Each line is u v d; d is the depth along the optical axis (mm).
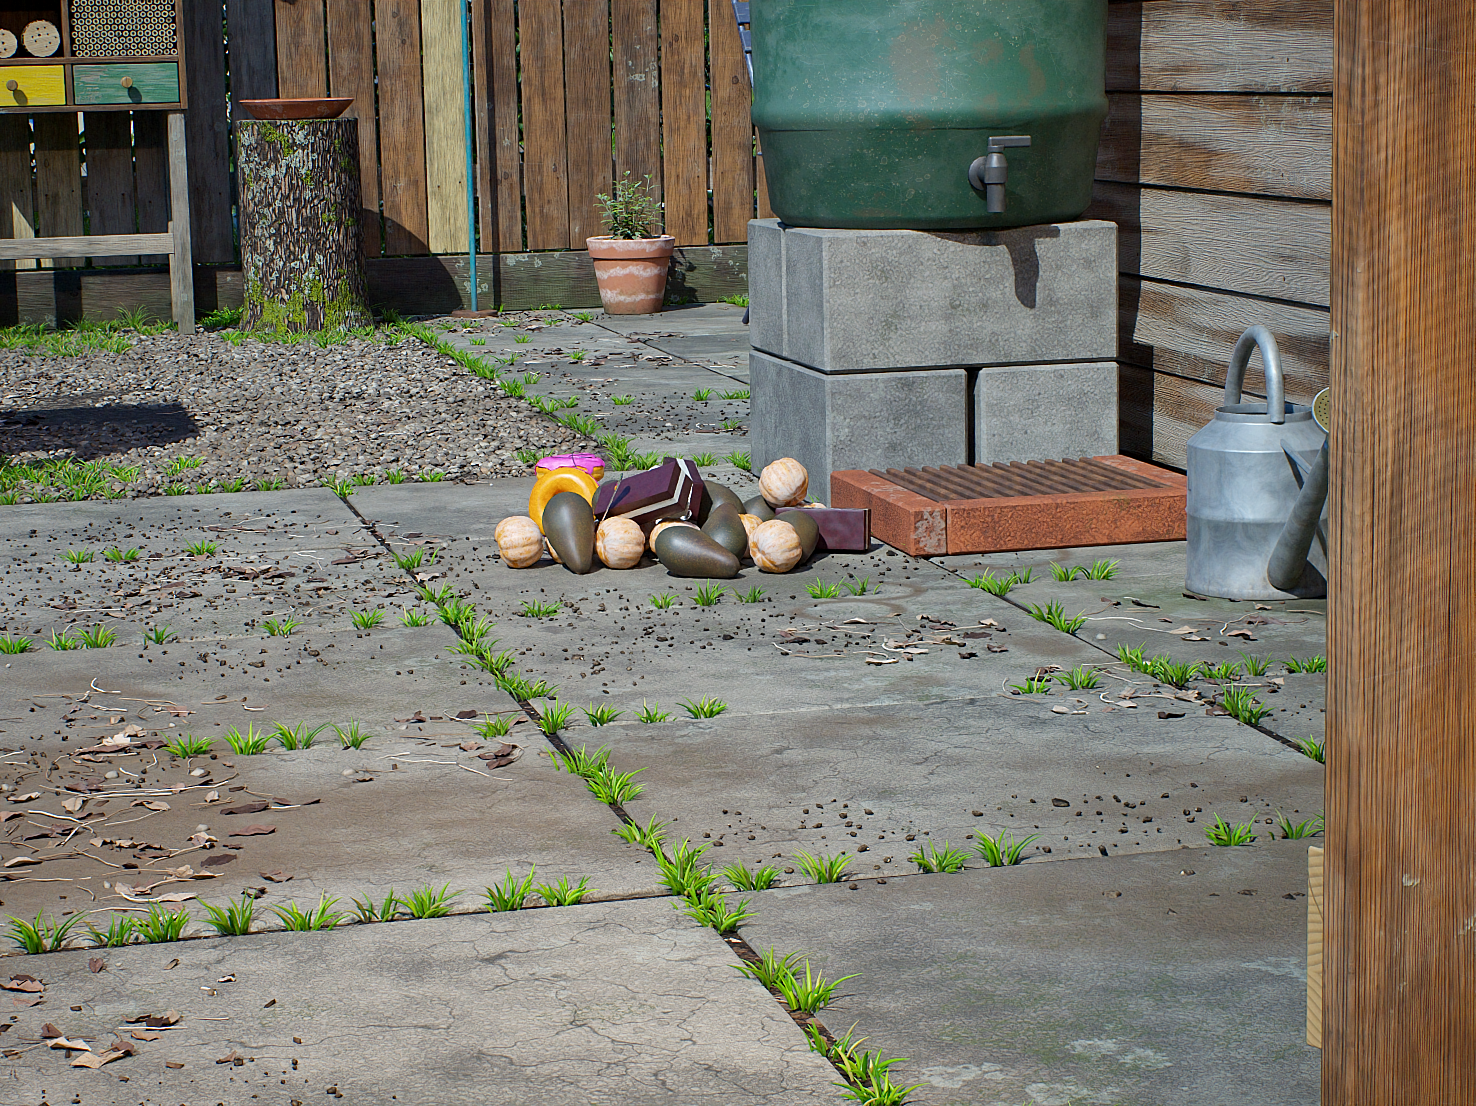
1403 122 1341
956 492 3982
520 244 7809
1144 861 2371
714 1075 1893
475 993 2073
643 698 3021
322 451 5051
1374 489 1360
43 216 7502
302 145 7141
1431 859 1414
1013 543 3862
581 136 7805
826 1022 2000
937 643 3263
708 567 3697
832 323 4161
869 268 4162
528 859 2414
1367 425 1352
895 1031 1974
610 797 2599
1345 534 1364
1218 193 4184
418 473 4760
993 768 2691
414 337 7082
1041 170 4174
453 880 2357
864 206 4166
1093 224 4237
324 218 7185
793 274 4305
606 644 3305
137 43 7415
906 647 3253
